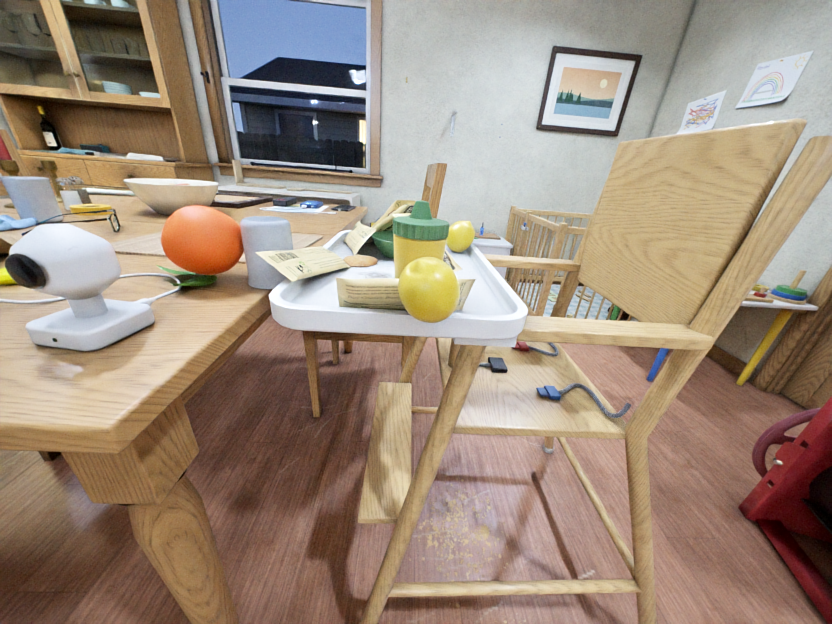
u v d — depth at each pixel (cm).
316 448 109.3
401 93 234.9
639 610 63.5
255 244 42.2
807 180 33.6
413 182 262.5
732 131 40.0
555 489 101.7
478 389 58.7
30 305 35.3
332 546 81.7
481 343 38.7
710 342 41.0
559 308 78.5
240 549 79.5
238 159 258.3
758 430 134.8
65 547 77.1
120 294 39.6
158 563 38.5
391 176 260.0
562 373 65.8
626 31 222.2
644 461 51.2
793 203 34.5
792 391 155.9
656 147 52.3
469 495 97.6
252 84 236.3
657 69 232.4
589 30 221.4
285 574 75.4
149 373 26.1
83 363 26.7
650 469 111.8
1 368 25.3
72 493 89.1
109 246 29.0
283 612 69.1
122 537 80.0
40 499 87.0
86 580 71.6
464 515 91.7
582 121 245.3
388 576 54.7
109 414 21.8
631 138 252.2
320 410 123.2
